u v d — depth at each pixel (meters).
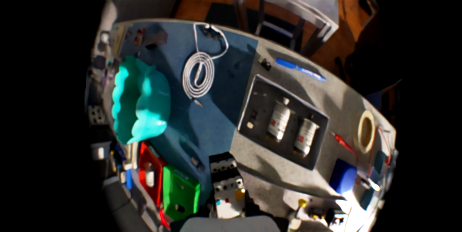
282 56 0.256
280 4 0.298
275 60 0.257
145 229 0.273
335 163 0.223
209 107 0.268
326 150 0.229
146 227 0.285
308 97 0.243
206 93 0.271
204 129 0.267
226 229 0.076
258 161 0.250
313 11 0.248
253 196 0.236
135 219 0.270
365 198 0.177
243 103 0.261
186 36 0.290
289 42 1.043
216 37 0.266
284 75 0.253
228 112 0.262
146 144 0.264
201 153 0.265
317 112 0.226
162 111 0.247
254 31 1.093
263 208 0.231
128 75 0.220
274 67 0.257
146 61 0.311
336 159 0.223
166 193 0.255
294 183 0.236
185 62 0.285
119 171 0.249
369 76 0.334
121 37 0.363
